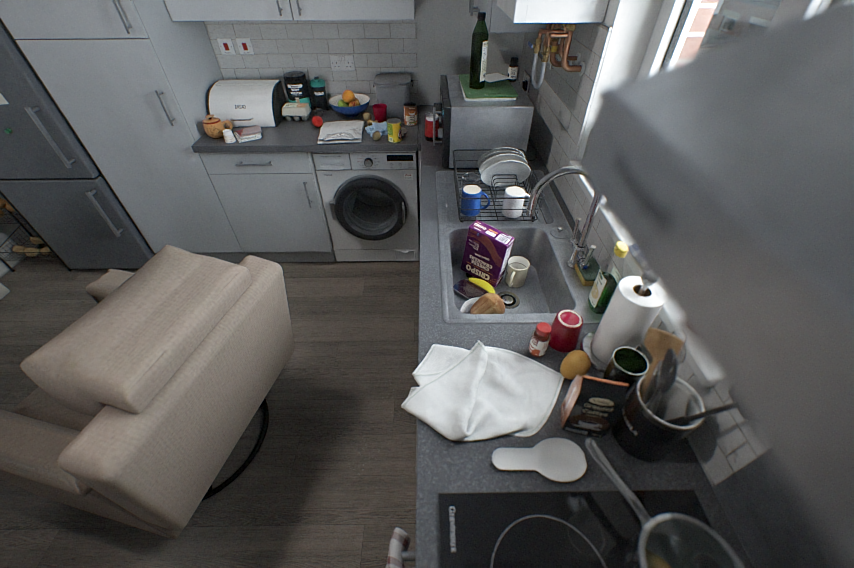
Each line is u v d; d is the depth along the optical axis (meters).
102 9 1.610
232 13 1.829
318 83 2.236
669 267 0.172
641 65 1.242
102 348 0.913
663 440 0.728
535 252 1.485
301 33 2.160
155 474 0.987
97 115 1.912
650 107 0.200
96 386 0.867
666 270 0.174
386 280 2.548
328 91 2.376
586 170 0.261
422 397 0.902
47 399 1.380
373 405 1.876
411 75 2.318
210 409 1.162
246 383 1.352
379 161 2.143
